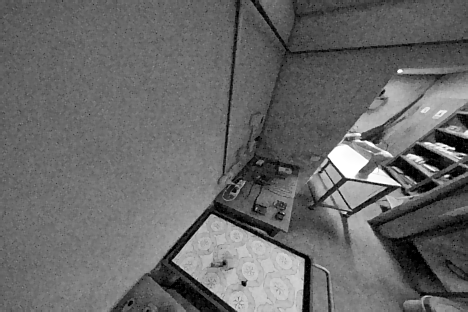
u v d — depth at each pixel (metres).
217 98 0.521
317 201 1.749
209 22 0.349
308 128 1.241
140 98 0.285
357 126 4.386
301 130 1.281
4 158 0.176
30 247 0.235
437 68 0.784
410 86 3.482
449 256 1.230
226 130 0.710
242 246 0.774
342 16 0.789
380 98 3.858
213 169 0.783
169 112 0.361
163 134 0.375
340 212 1.859
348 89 0.962
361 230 1.627
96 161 0.265
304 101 1.130
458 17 0.639
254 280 0.639
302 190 2.243
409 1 0.671
